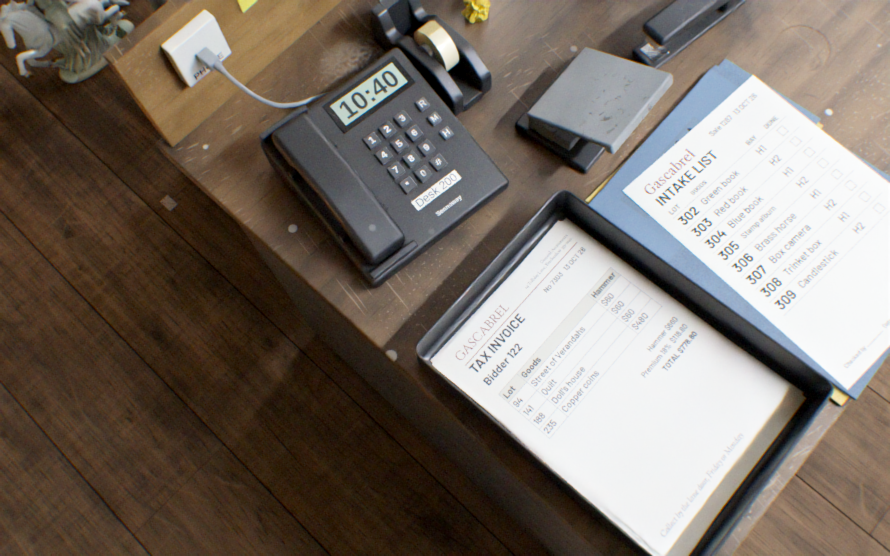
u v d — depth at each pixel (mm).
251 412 1568
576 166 886
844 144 886
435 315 840
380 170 861
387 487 1503
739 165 872
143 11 1930
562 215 868
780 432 775
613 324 819
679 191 865
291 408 1566
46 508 1522
